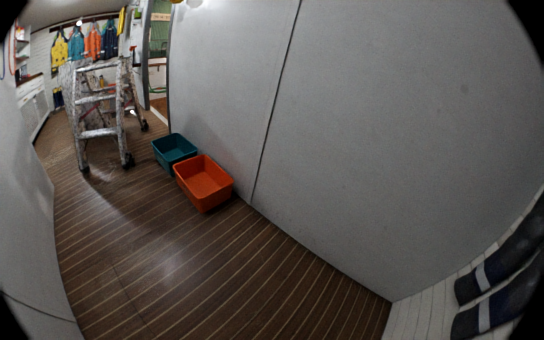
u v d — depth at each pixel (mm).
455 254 331
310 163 634
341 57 404
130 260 551
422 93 303
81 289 317
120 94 768
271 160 755
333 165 576
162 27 4797
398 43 283
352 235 632
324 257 792
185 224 802
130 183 892
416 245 449
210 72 770
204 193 999
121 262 523
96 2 772
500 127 150
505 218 161
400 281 533
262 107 666
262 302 582
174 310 460
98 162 927
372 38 321
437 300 323
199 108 955
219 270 661
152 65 2471
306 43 444
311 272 736
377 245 567
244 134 797
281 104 607
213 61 725
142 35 1208
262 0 437
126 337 277
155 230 719
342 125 499
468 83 192
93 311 279
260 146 756
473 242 271
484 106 177
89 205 654
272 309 563
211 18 608
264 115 671
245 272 682
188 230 780
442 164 326
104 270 452
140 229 692
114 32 1632
